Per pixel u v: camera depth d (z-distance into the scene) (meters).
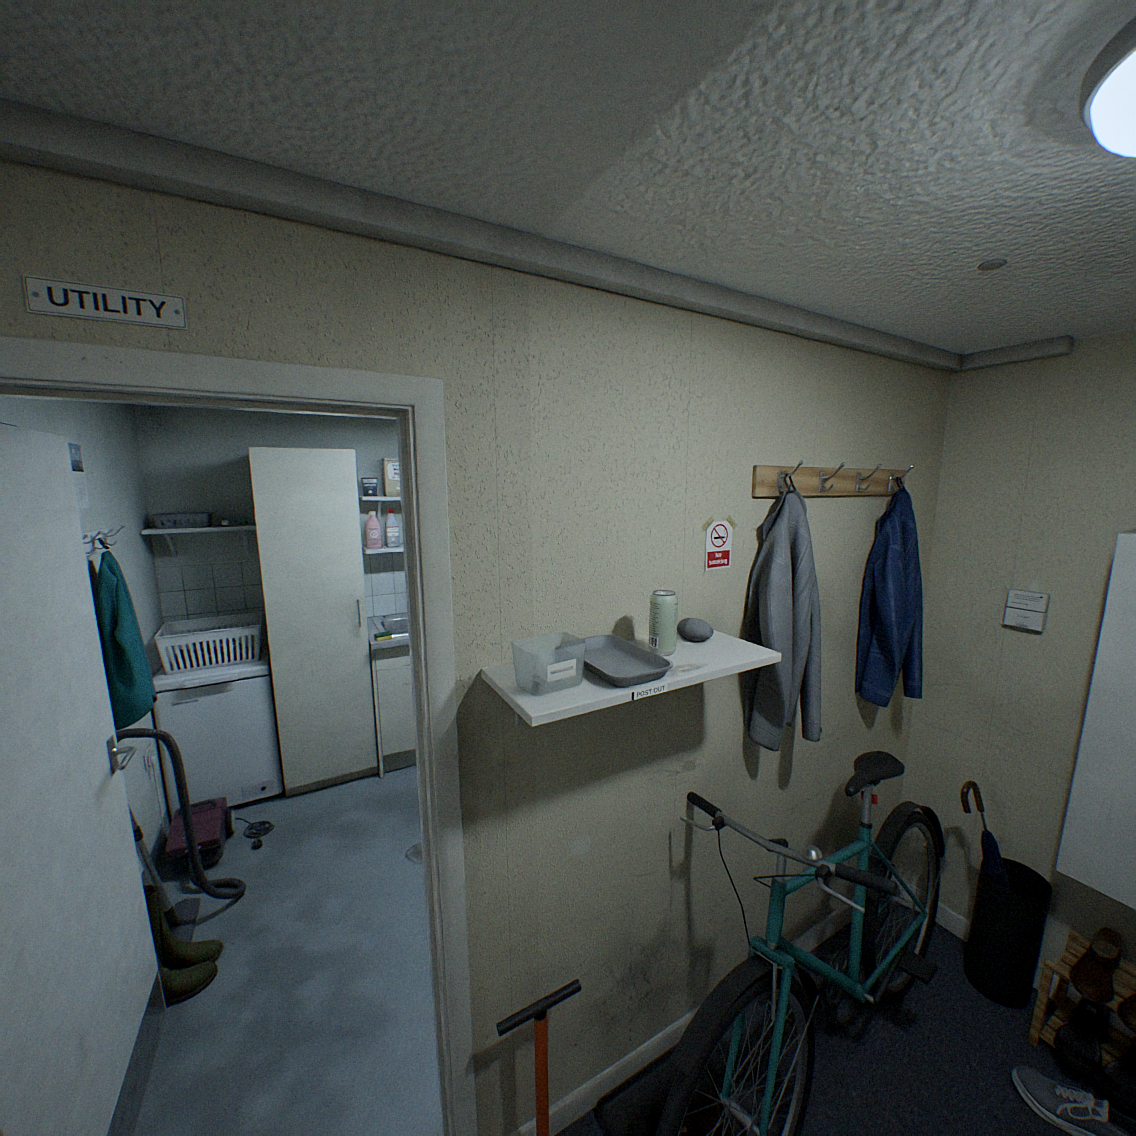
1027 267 1.081
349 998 1.785
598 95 0.610
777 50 0.543
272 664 2.770
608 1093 1.484
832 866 1.131
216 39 0.525
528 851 1.230
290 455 2.672
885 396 1.710
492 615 1.092
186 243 0.750
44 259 0.676
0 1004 0.916
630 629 1.291
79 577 1.397
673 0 0.486
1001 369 1.768
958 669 1.968
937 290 1.219
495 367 1.017
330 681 2.936
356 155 0.721
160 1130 1.396
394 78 0.582
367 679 3.041
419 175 0.771
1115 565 1.404
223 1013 1.724
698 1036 1.079
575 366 1.106
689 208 0.865
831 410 1.574
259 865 2.417
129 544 2.492
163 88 0.590
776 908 1.260
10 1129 0.900
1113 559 1.408
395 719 3.142
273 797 2.951
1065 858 1.550
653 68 0.569
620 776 1.347
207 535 3.021
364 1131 1.406
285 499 2.689
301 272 0.829
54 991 1.088
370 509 3.467
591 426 1.148
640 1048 1.548
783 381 1.446
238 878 2.334
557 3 0.490
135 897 1.564
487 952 1.212
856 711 1.907
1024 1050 1.602
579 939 1.358
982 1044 1.623
